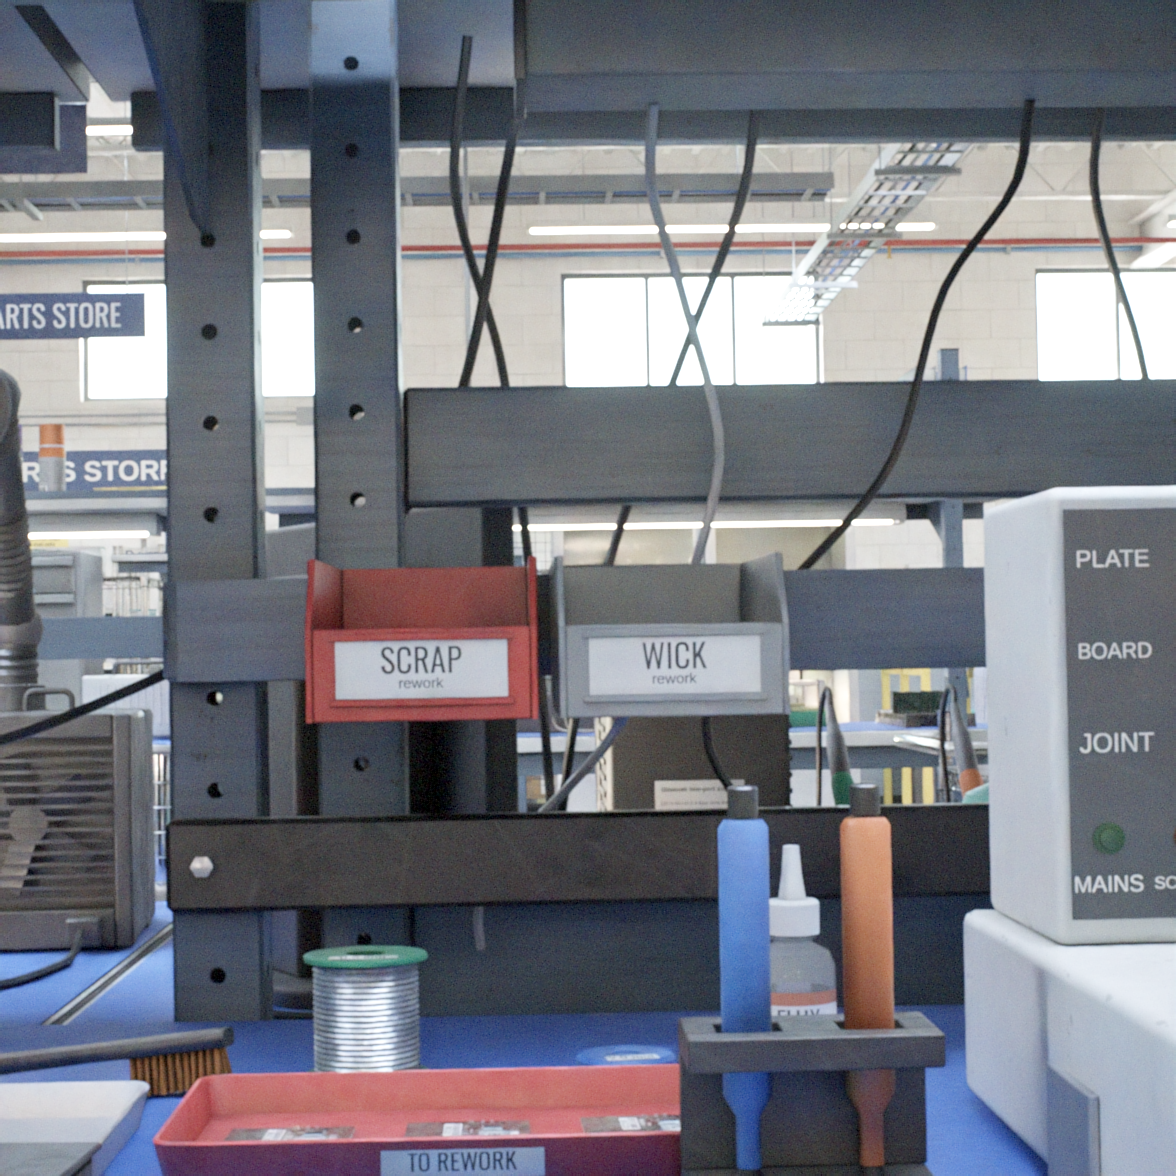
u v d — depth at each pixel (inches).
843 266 515.41
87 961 71.52
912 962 52.73
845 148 592.12
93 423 618.09
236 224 50.22
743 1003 32.04
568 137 67.54
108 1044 40.87
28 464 618.14
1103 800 33.36
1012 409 53.60
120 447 619.36
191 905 48.96
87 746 73.87
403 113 67.40
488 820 49.21
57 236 520.82
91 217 620.81
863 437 53.47
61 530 220.24
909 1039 31.46
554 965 52.47
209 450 50.06
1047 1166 34.03
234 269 50.19
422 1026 48.09
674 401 53.35
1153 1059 26.83
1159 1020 26.92
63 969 69.73
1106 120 68.07
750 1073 32.01
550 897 49.21
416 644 41.05
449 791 59.68
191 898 48.96
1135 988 29.21
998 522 36.84
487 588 48.48
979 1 45.46
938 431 53.53
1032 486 53.56
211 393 50.10
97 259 617.89
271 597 48.61
